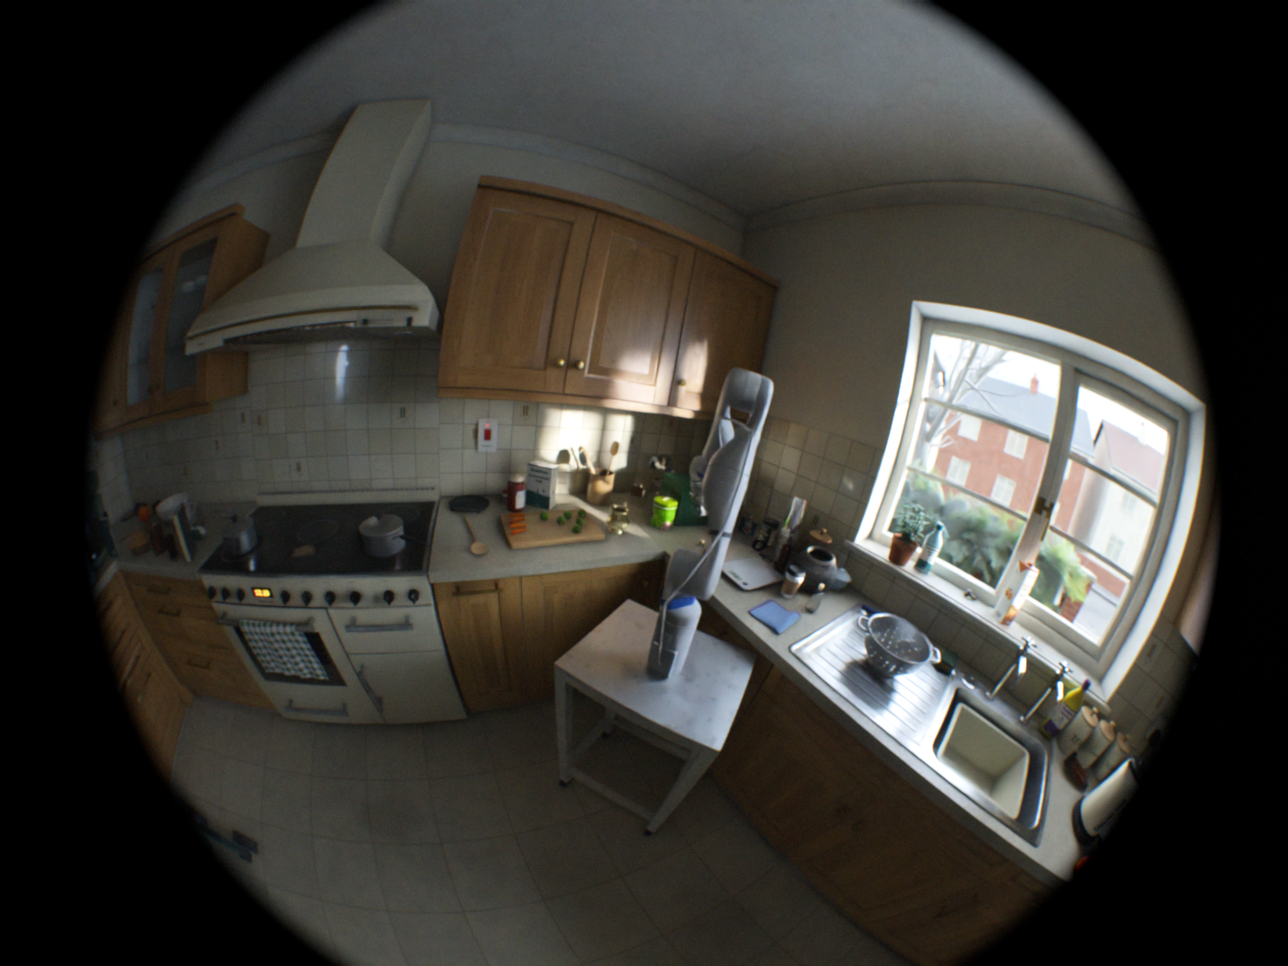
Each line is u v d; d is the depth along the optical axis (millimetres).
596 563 1089
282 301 390
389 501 1119
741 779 873
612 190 1095
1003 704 462
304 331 492
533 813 806
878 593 1037
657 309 1152
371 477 1081
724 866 669
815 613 952
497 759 995
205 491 517
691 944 333
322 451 914
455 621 932
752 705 870
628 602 980
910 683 638
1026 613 590
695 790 1024
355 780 592
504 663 1103
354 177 409
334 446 943
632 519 1447
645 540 1276
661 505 1351
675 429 1781
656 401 1307
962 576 848
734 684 716
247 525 511
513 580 995
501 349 944
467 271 777
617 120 702
